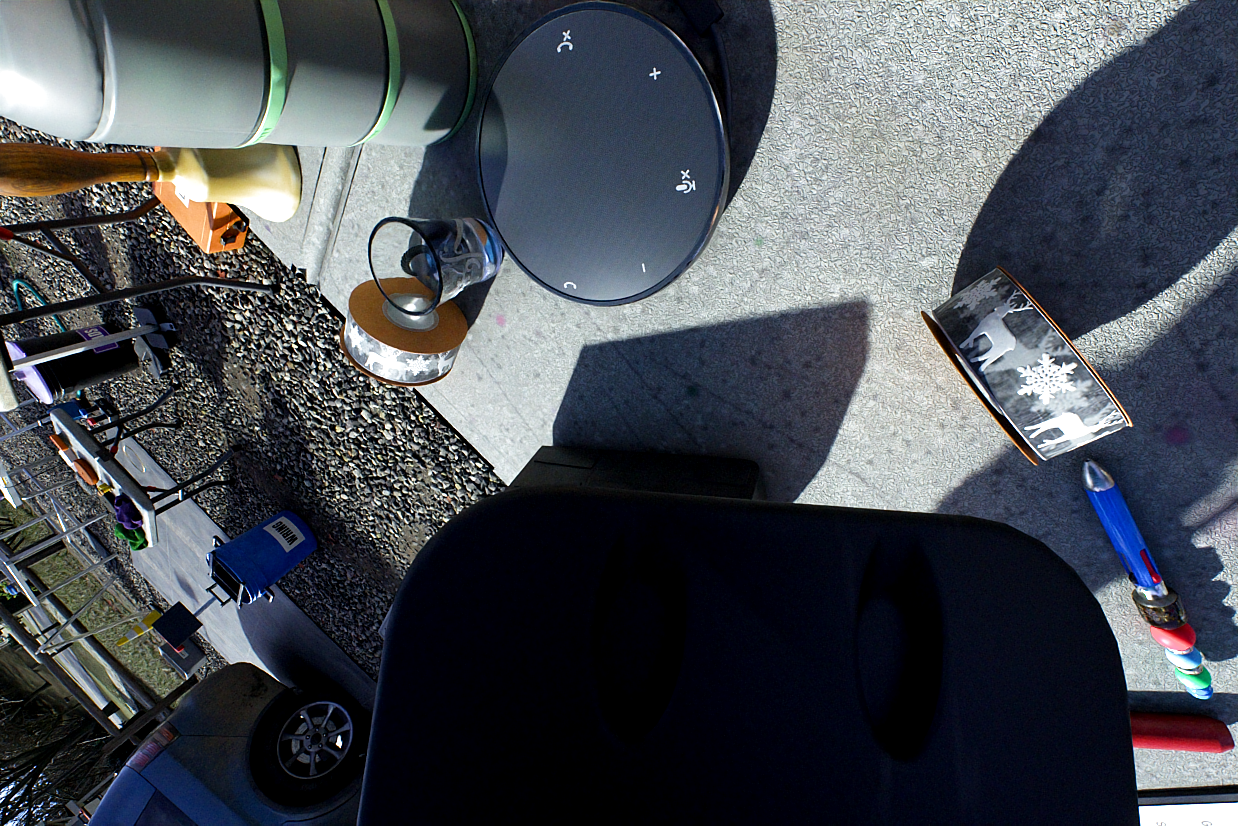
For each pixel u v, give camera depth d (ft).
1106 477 0.637
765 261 0.735
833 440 0.817
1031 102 0.529
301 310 5.283
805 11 0.578
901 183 0.618
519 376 1.051
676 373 0.887
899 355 0.713
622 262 0.748
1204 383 0.571
